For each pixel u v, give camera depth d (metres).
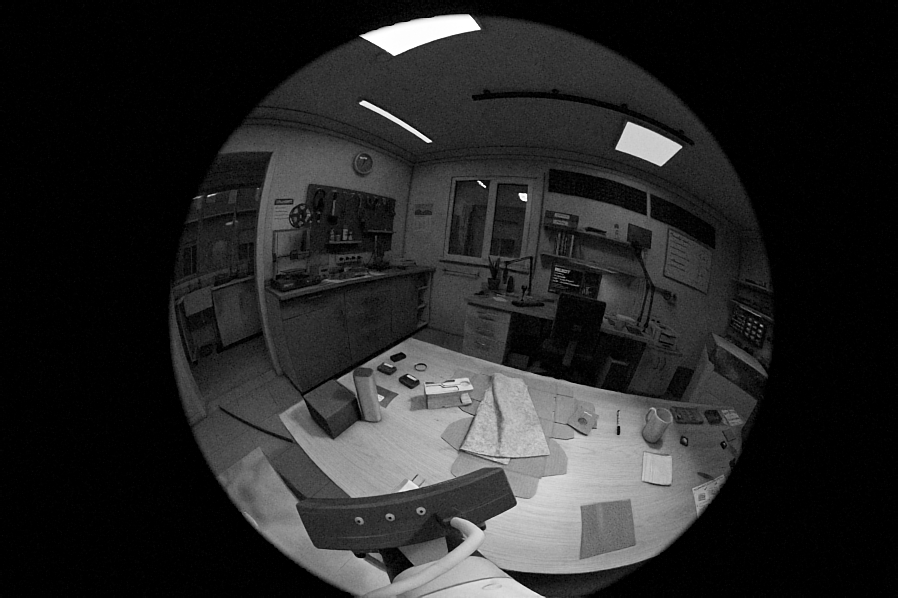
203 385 0.588
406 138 1.743
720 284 1.202
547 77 0.584
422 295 2.883
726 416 0.304
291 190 1.078
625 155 1.235
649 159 1.027
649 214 1.530
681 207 1.277
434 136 1.739
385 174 2.061
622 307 1.976
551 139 1.496
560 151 1.684
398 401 0.558
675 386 1.607
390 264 2.547
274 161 0.748
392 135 1.624
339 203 1.625
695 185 0.868
